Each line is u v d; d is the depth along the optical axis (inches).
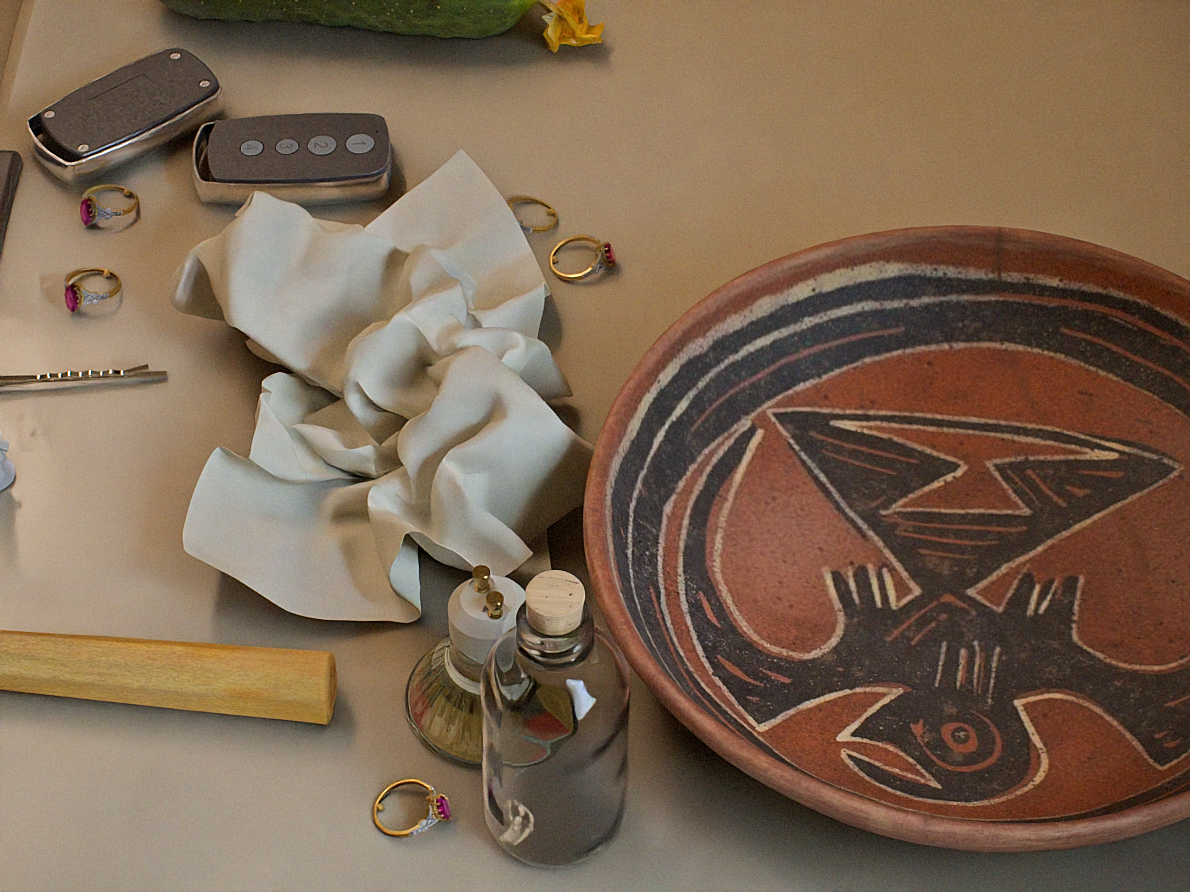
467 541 33.52
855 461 34.75
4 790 32.02
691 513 33.80
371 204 38.27
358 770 32.21
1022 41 40.50
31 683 32.53
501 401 33.31
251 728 32.59
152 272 37.43
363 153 38.21
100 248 37.72
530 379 35.32
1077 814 30.84
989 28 40.69
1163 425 34.78
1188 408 34.73
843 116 39.44
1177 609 33.24
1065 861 31.41
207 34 40.58
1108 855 31.46
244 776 32.16
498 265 37.25
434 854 31.47
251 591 33.91
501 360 34.09
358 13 39.70
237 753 32.36
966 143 39.08
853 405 35.15
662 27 40.68
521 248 37.29
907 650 32.99
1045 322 35.46
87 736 32.51
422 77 39.96
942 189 38.48
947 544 34.04
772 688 32.34
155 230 37.95
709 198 38.35
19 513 34.70
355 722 32.65
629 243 37.78
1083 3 41.07
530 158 38.87
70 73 40.03
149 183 38.54
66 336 36.66
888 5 41.01
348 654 33.30
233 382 36.13
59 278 37.35
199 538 33.49
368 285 36.00
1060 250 35.17
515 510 33.75
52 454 35.33
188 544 33.20
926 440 34.98
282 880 31.24
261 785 32.08
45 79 39.95
